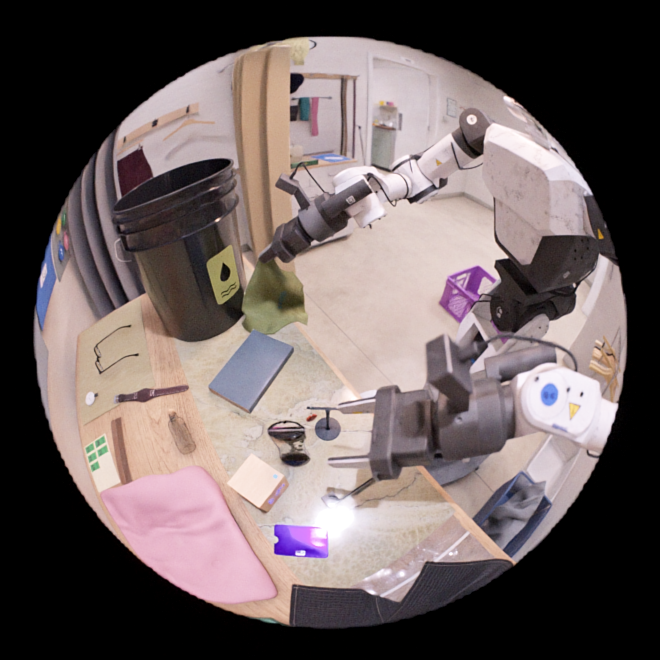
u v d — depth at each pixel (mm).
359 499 431
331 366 626
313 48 1229
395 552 355
